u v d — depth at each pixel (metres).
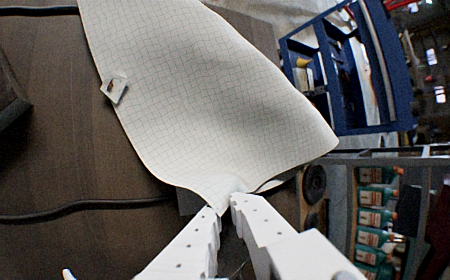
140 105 0.121
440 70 4.033
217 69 0.128
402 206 0.863
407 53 3.385
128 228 0.113
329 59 0.908
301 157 0.165
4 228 0.071
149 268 0.051
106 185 0.110
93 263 0.097
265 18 1.397
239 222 0.084
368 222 0.811
